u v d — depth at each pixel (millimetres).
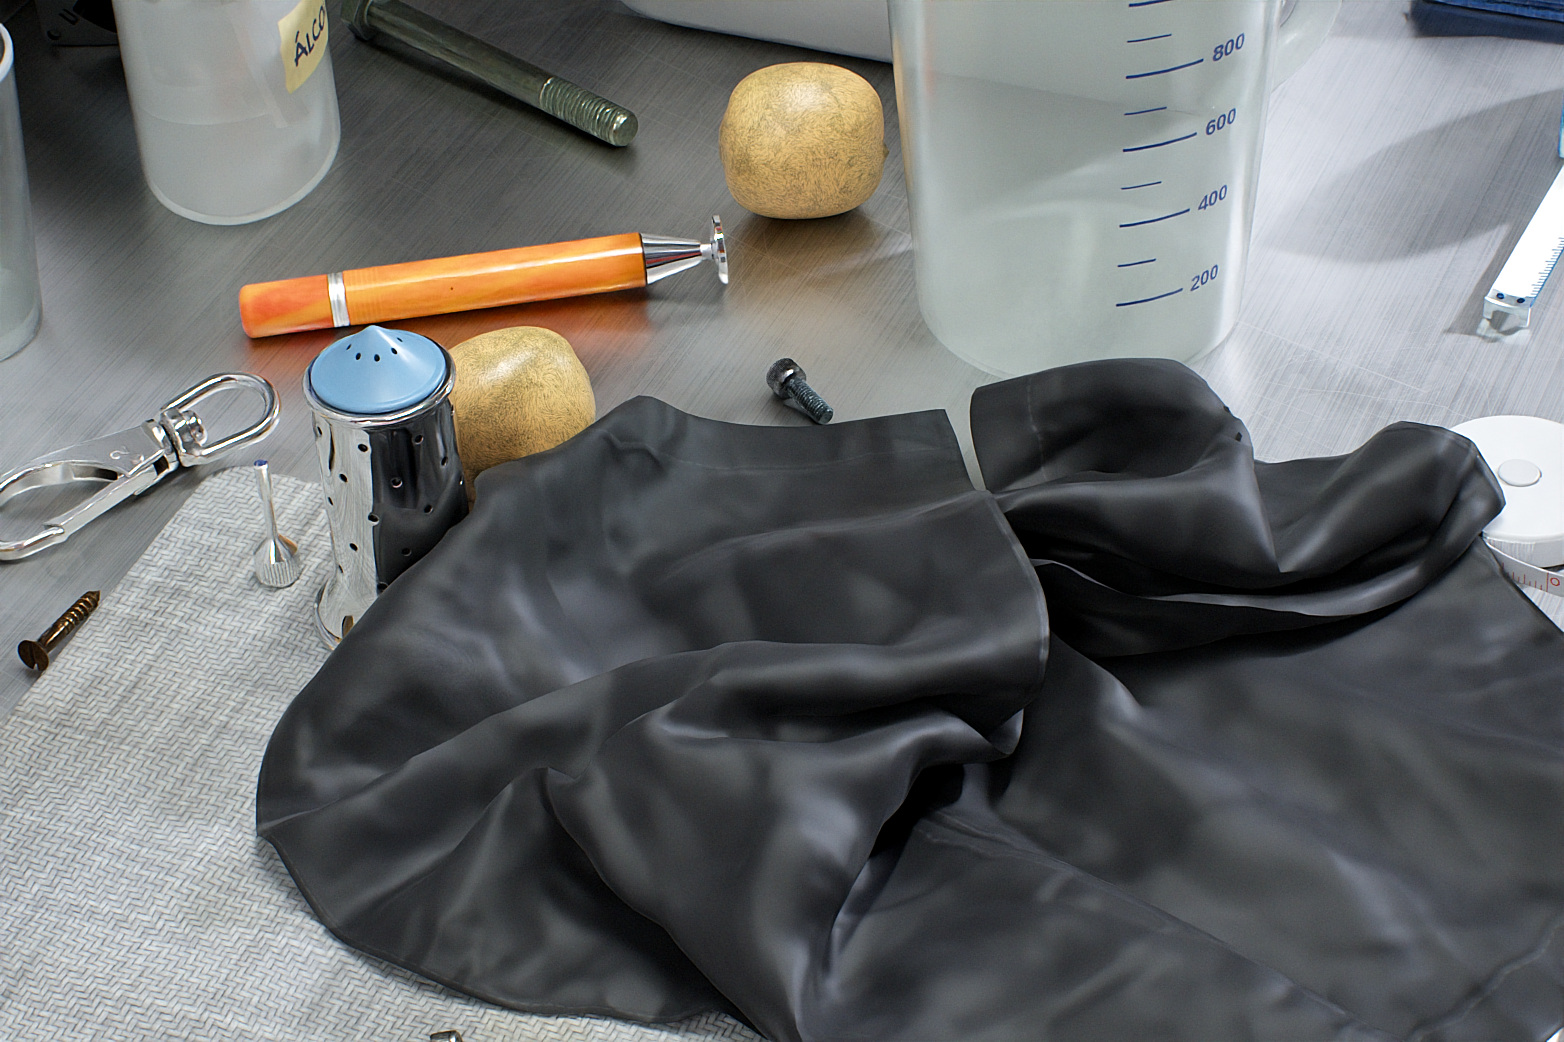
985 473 955
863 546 898
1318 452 974
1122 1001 795
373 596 911
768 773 820
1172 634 902
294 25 1055
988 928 815
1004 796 869
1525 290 1019
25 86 1148
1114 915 810
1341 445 976
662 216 1076
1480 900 837
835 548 903
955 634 854
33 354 1034
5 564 960
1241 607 892
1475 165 1079
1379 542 910
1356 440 978
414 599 888
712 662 848
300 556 956
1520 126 1095
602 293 1046
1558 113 1099
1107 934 806
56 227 1085
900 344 1021
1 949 846
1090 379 945
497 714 863
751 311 1036
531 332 953
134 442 980
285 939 845
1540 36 1134
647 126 1115
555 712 864
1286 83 1119
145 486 978
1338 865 835
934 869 842
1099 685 875
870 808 822
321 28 1077
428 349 890
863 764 822
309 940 844
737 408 1000
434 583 889
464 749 860
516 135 1114
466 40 1132
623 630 919
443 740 884
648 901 821
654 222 1074
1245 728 881
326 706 881
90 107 1137
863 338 1024
